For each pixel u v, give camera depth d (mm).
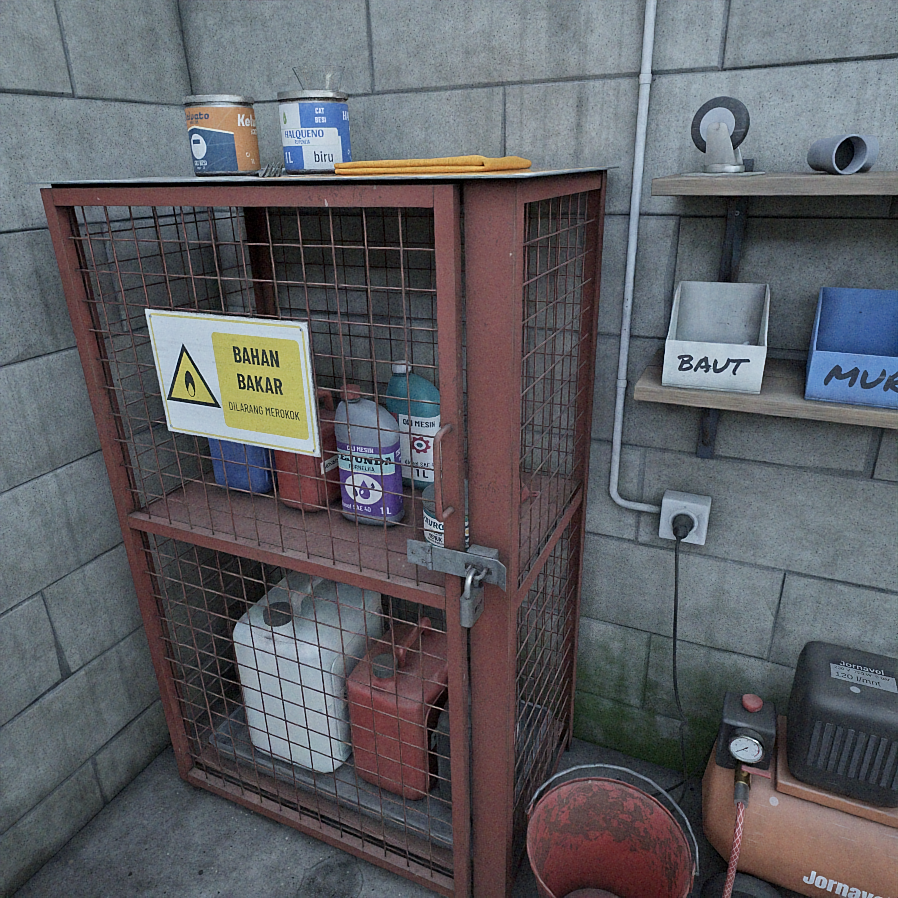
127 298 1359
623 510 1369
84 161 1236
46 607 1295
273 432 1017
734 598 1336
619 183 1153
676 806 1171
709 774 1233
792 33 982
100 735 1452
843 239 1048
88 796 1446
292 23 1292
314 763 1455
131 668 1504
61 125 1187
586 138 1149
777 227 1080
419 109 1250
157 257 1412
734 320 1117
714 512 1292
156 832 1435
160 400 1471
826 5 955
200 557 1653
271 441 1025
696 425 1246
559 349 1303
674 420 1259
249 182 903
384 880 1328
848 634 1268
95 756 1449
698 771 1521
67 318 1249
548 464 1369
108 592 1419
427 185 773
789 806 1123
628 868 1257
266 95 1369
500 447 880
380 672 1311
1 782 1258
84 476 1327
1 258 1126
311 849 1392
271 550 1112
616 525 1387
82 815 1439
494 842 1166
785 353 1142
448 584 974
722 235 1117
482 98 1196
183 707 1480
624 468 1335
